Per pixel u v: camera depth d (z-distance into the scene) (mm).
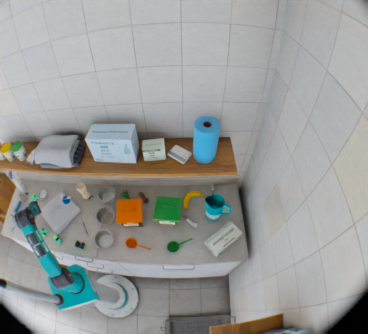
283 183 865
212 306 1597
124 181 1520
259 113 1099
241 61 885
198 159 1089
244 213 1468
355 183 400
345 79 426
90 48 824
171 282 1794
